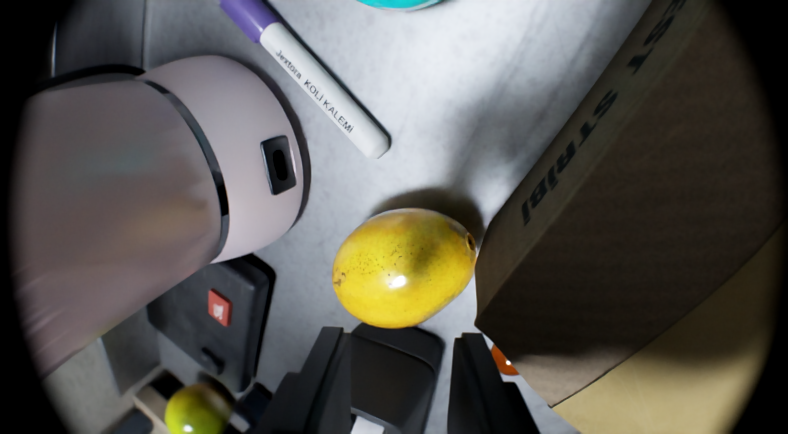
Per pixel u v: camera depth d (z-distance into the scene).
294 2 0.173
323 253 0.237
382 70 0.170
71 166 0.106
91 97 0.125
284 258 0.255
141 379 0.432
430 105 0.168
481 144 0.165
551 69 0.141
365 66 0.173
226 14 0.192
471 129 0.164
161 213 0.135
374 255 0.151
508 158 0.163
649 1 0.116
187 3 0.200
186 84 0.161
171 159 0.140
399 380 0.194
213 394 0.378
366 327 0.227
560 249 0.082
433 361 0.207
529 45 0.141
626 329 0.081
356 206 0.210
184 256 0.154
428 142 0.176
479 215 0.180
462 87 0.158
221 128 0.162
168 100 0.151
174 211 0.141
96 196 0.111
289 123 0.193
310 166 0.212
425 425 0.268
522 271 0.090
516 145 0.159
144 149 0.131
